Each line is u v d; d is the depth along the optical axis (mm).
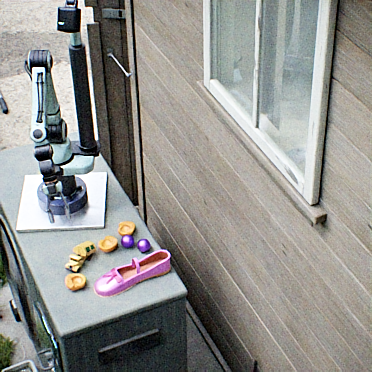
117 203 2942
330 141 2058
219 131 2699
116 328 2576
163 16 2882
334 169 2077
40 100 2499
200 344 3380
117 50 3500
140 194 3722
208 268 3174
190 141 2973
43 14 5579
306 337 2515
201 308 3394
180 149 3097
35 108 2495
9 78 4954
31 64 2505
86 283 2639
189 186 3122
